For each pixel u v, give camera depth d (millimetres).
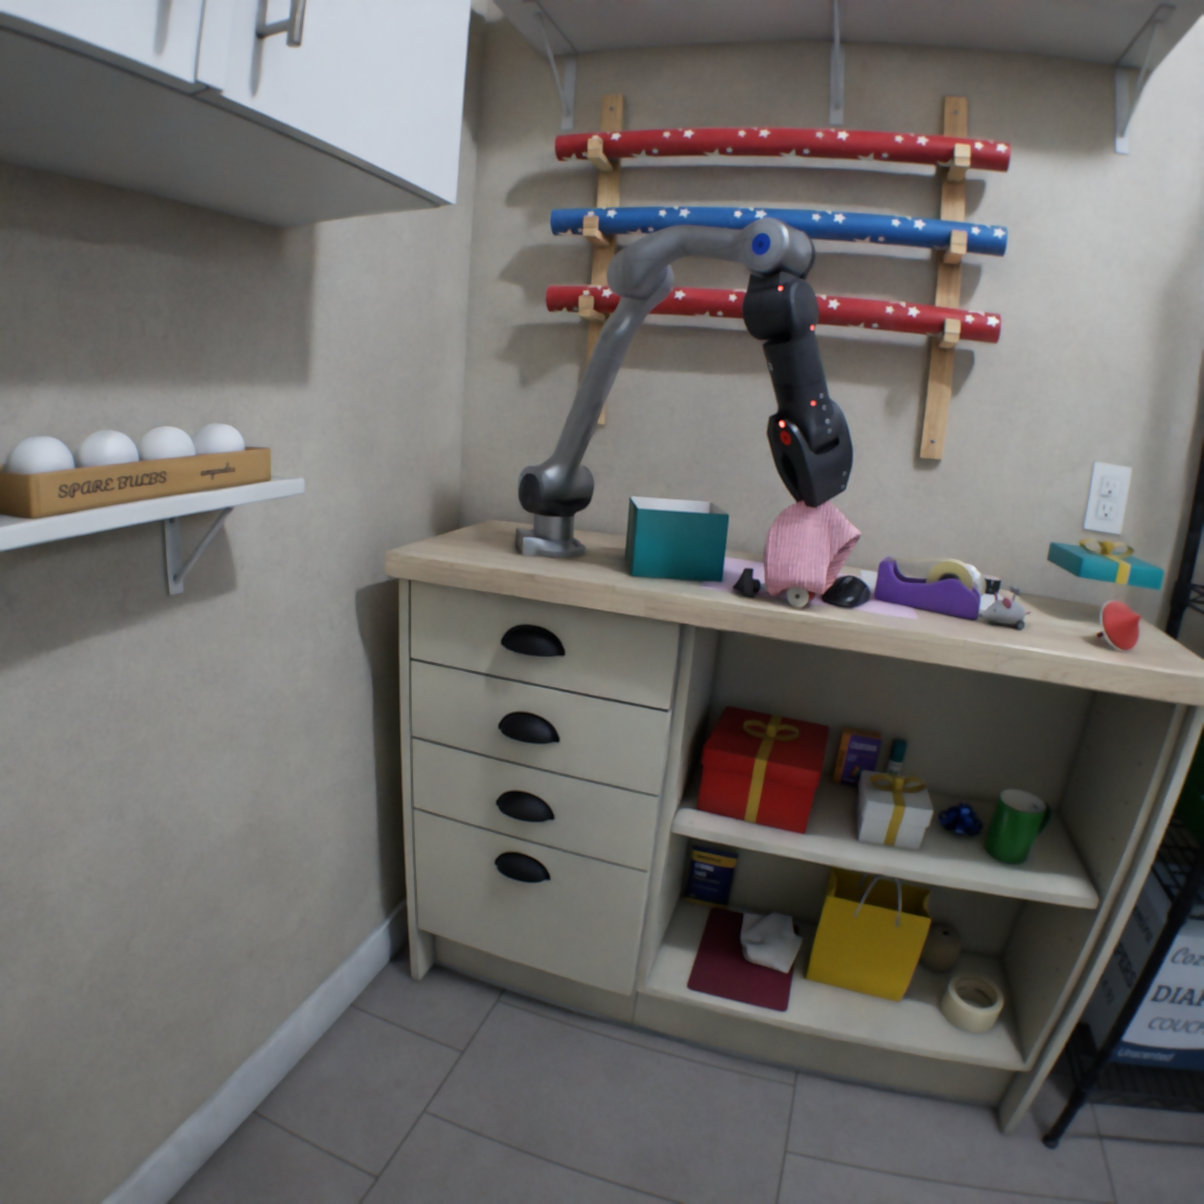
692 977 1200
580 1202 908
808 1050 1146
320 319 968
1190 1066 875
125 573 732
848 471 864
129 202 636
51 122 431
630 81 1134
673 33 1046
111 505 565
